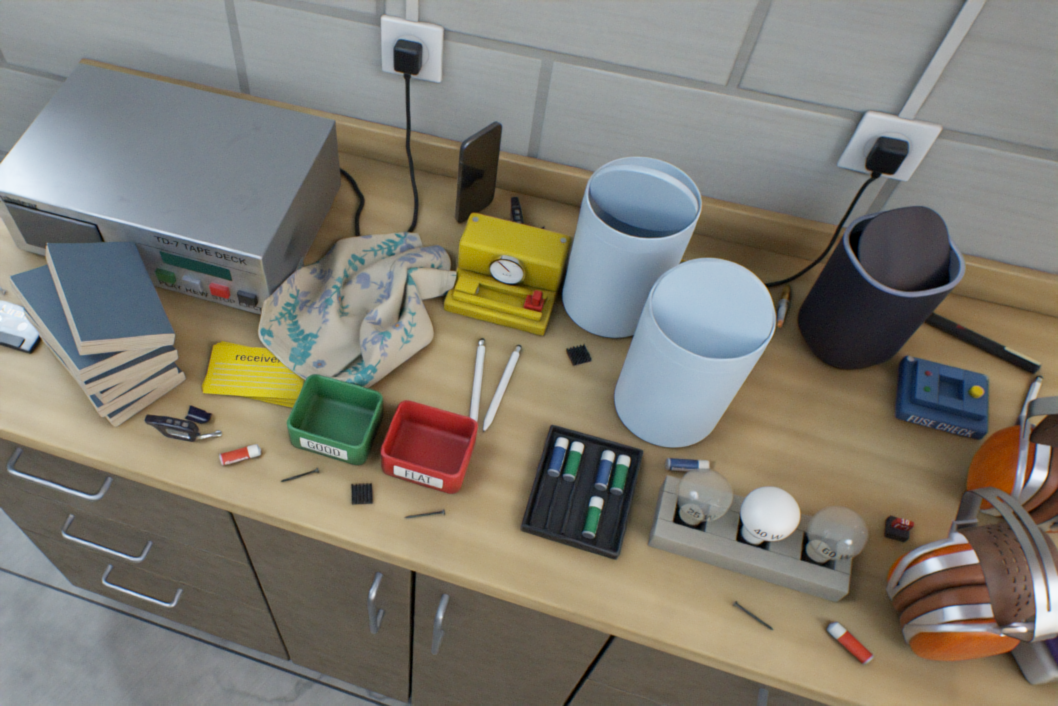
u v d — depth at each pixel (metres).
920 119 1.034
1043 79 0.950
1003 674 0.946
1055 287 1.136
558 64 1.137
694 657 0.985
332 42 1.231
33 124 1.232
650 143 1.190
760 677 0.968
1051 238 1.104
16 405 1.157
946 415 1.084
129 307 1.074
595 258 1.068
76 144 1.209
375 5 1.158
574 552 1.031
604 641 1.083
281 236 1.143
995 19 0.917
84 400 1.158
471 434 1.092
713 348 0.976
